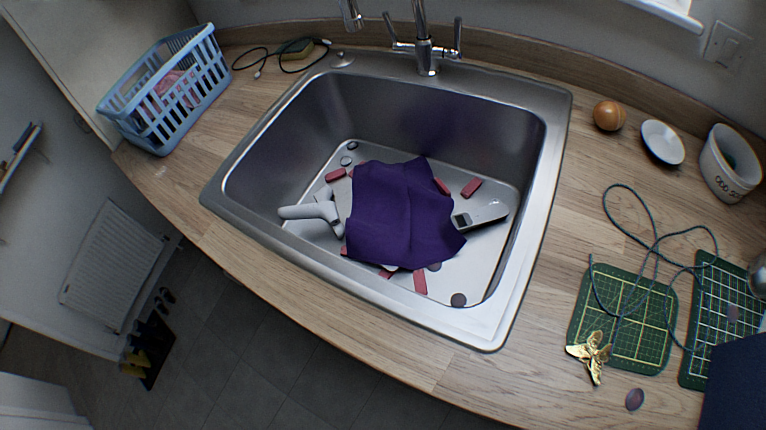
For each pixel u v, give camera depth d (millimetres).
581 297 335
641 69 420
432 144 737
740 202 308
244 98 730
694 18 260
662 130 420
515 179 677
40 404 791
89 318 1107
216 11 872
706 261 290
